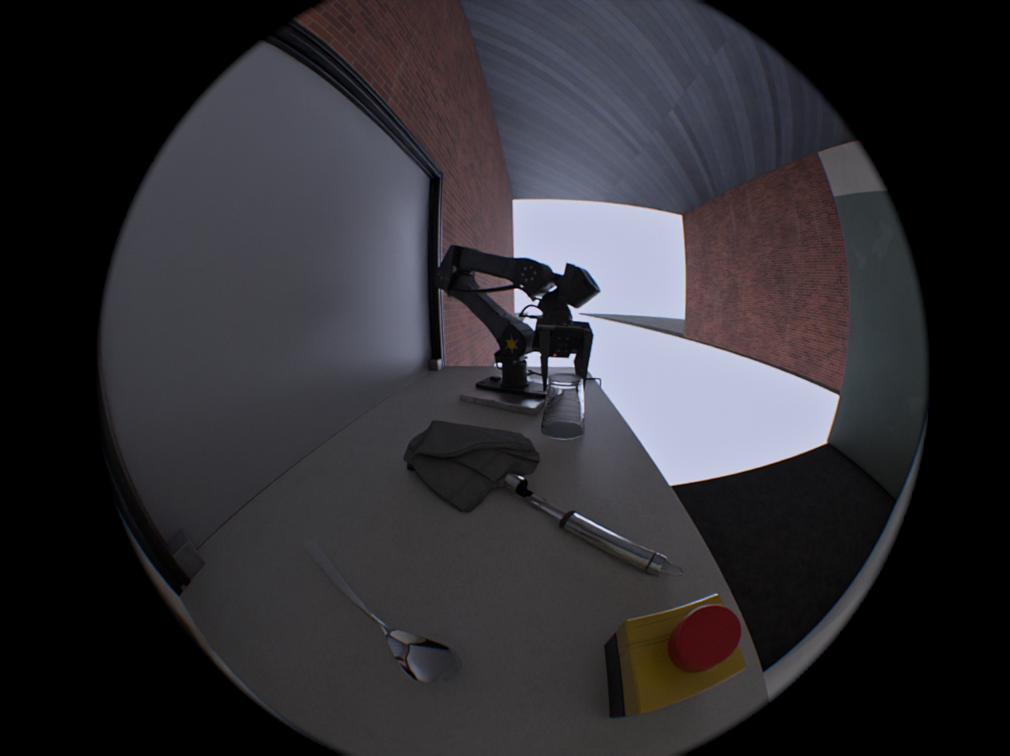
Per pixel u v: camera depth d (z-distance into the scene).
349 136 0.308
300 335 0.326
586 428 0.452
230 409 0.190
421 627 0.120
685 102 2.385
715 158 4.017
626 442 0.393
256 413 0.236
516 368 0.589
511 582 0.171
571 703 0.059
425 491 0.289
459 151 2.232
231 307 0.185
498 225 5.597
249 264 0.201
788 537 0.554
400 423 0.475
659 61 1.485
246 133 0.090
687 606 0.085
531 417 0.506
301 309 0.322
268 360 0.261
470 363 3.330
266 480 0.235
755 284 5.488
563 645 0.109
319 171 0.277
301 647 0.062
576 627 0.124
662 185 6.804
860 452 0.557
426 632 0.117
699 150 3.985
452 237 2.372
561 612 0.139
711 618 0.058
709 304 8.347
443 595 0.154
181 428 0.105
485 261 0.566
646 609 0.126
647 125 3.724
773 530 0.649
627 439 0.402
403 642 0.103
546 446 0.397
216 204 0.109
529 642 0.114
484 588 0.164
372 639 0.098
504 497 0.283
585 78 2.565
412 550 0.198
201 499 0.112
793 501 0.740
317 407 0.369
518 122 4.389
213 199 0.100
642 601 0.134
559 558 0.194
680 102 2.455
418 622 0.124
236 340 0.200
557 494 0.286
